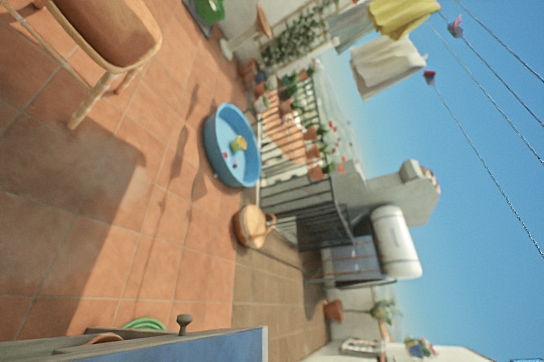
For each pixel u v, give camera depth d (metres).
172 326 1.138
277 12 2.422
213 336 0.350
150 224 1.153
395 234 3.021
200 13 2.054
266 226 2.395
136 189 1.124
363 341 3.513
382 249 3.106
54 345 0.587
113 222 0.984
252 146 2.354
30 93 0.816
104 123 1.048
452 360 2.541
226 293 1.597
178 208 1.356
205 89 1.964
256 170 2.267
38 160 0.794
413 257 2.858
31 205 0.750
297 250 3.397
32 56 0.847
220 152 1.667
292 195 3.082
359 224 3.788
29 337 0.679
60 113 0.890
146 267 1.080
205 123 1.815
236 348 0.393
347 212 3.306
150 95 1.353
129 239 1.033
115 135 1.085
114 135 1.081
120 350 0.227
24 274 0.699
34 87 0.831
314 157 2.081
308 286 3.504
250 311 1.830
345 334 4.029
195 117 1.731
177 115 1.541
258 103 2.190
